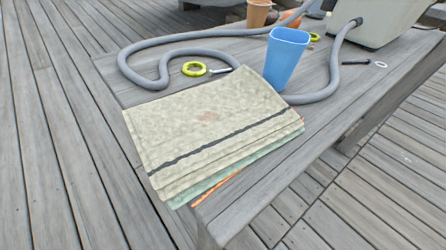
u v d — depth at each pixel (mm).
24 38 1798
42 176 863
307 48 497
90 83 1363
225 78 332
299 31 309
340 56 477
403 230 784
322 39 549
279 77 322
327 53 485
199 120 261
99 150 976
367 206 846
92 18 2259
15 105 1170
